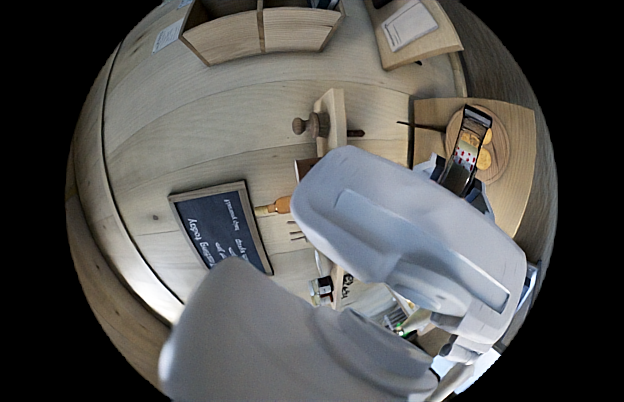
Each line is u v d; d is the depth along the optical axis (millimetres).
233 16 101
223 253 505
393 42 246
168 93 247
